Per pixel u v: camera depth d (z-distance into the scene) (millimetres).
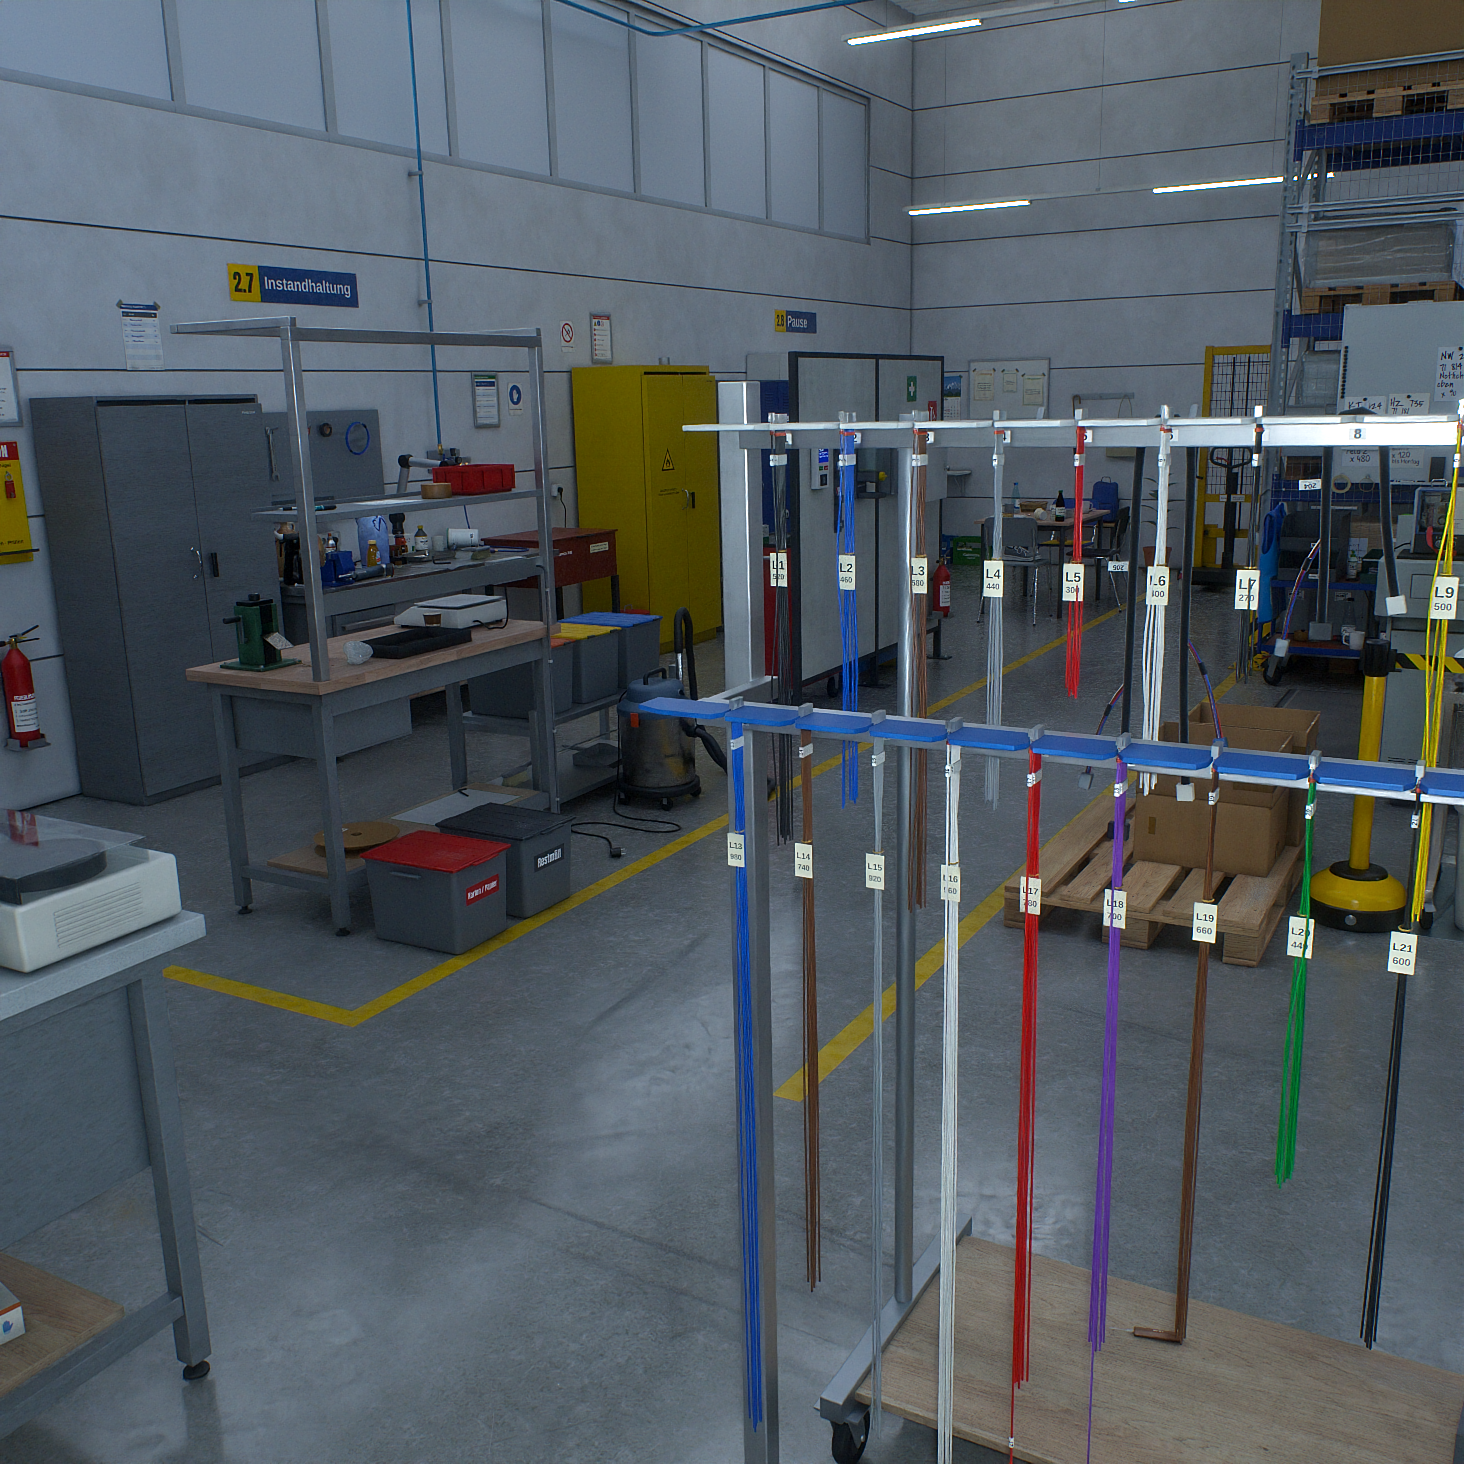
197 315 6893
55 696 6426
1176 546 13627
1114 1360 2347
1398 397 8081
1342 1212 3024
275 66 7217
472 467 5372
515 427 9095
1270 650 8219
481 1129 3460
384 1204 3146
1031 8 11487
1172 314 13185
